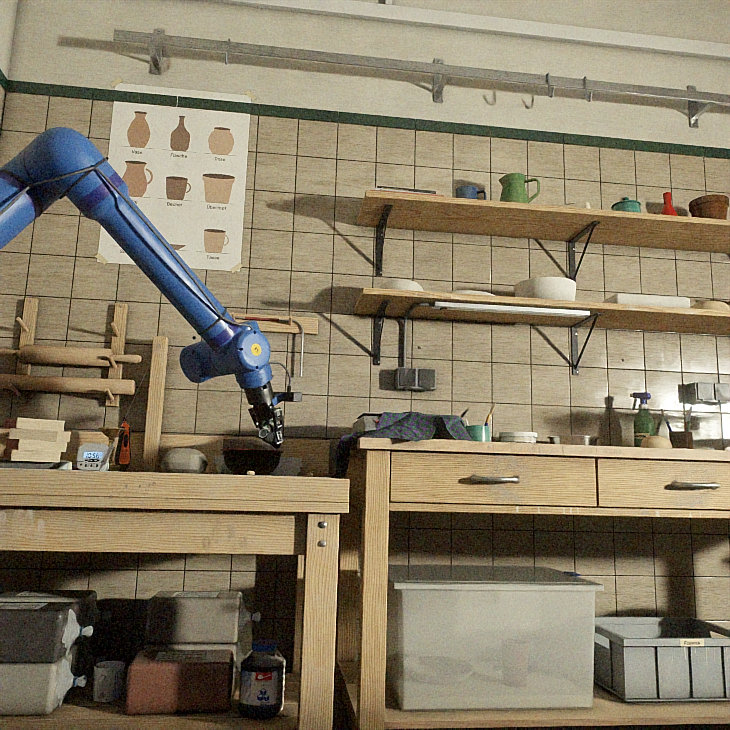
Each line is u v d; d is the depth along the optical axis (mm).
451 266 2514
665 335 2577
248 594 2220
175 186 2428
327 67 2591
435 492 1660
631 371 2533
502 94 2669
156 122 2461
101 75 2468
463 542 2340
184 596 1966
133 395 2283
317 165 2516
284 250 2441
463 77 2660
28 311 2267
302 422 2341
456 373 2444
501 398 2449
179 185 2431
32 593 1945
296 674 2075
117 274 2348
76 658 1870
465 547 2338
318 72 2582
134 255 1445
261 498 1600
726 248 2616
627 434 2488
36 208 1408
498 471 1690
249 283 2403
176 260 1444
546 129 2667
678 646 1831
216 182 2451
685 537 2447
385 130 2576
